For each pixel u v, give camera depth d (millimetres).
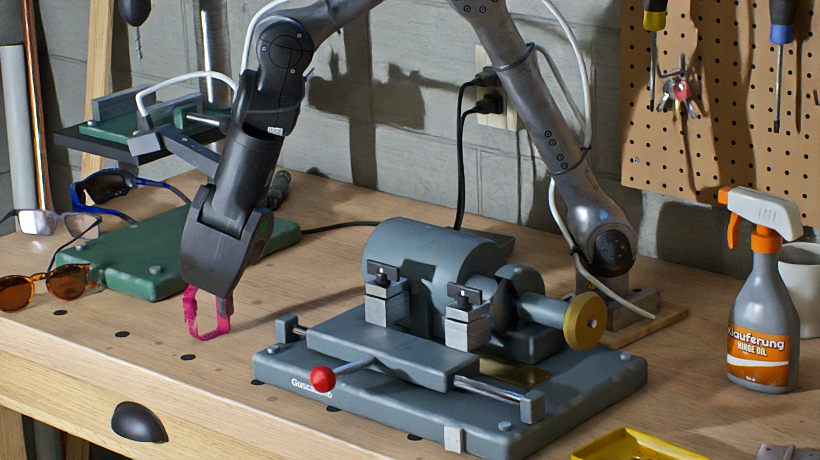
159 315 2346
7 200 3265
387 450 1966
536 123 2156
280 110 2093
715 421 1998
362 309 2245
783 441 1948
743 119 2284
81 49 3154
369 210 2689
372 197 2743
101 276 2435
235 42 2892
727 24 2259
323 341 2101
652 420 2007
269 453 2170
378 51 2694
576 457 1894
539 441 1942
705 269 2419
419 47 2638
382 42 2683
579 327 2001
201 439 2250
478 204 2651
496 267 2146
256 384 2136
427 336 2149
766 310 2028
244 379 2152
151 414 2300
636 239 2187
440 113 2649
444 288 2106
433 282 2116
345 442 1990
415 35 2637
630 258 2187
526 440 1923
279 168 2892
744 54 2255
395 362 2032
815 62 2194
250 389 2125
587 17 2426
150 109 2367
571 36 2127
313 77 2800
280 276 2456
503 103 2538
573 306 1997
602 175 2487
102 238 2536
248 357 2211
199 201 2161
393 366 2036
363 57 2718
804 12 2184
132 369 2206
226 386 2135
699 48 2296
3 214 3264
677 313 2254
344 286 2413
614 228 2179
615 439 1948
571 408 1977
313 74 2798
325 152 2830
